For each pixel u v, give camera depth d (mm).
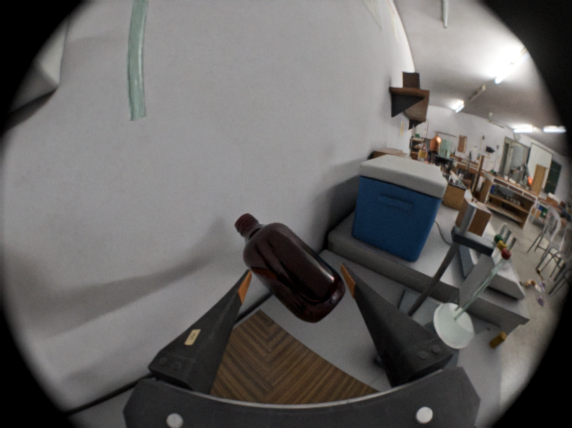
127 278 142
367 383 174
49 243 64
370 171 345
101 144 92
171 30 85
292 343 258
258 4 122
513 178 2311
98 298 113
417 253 322
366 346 235
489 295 190
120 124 99
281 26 164
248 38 146
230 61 149
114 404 87
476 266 138
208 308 251
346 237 451
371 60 412
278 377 203
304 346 251
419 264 330
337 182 449
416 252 322
